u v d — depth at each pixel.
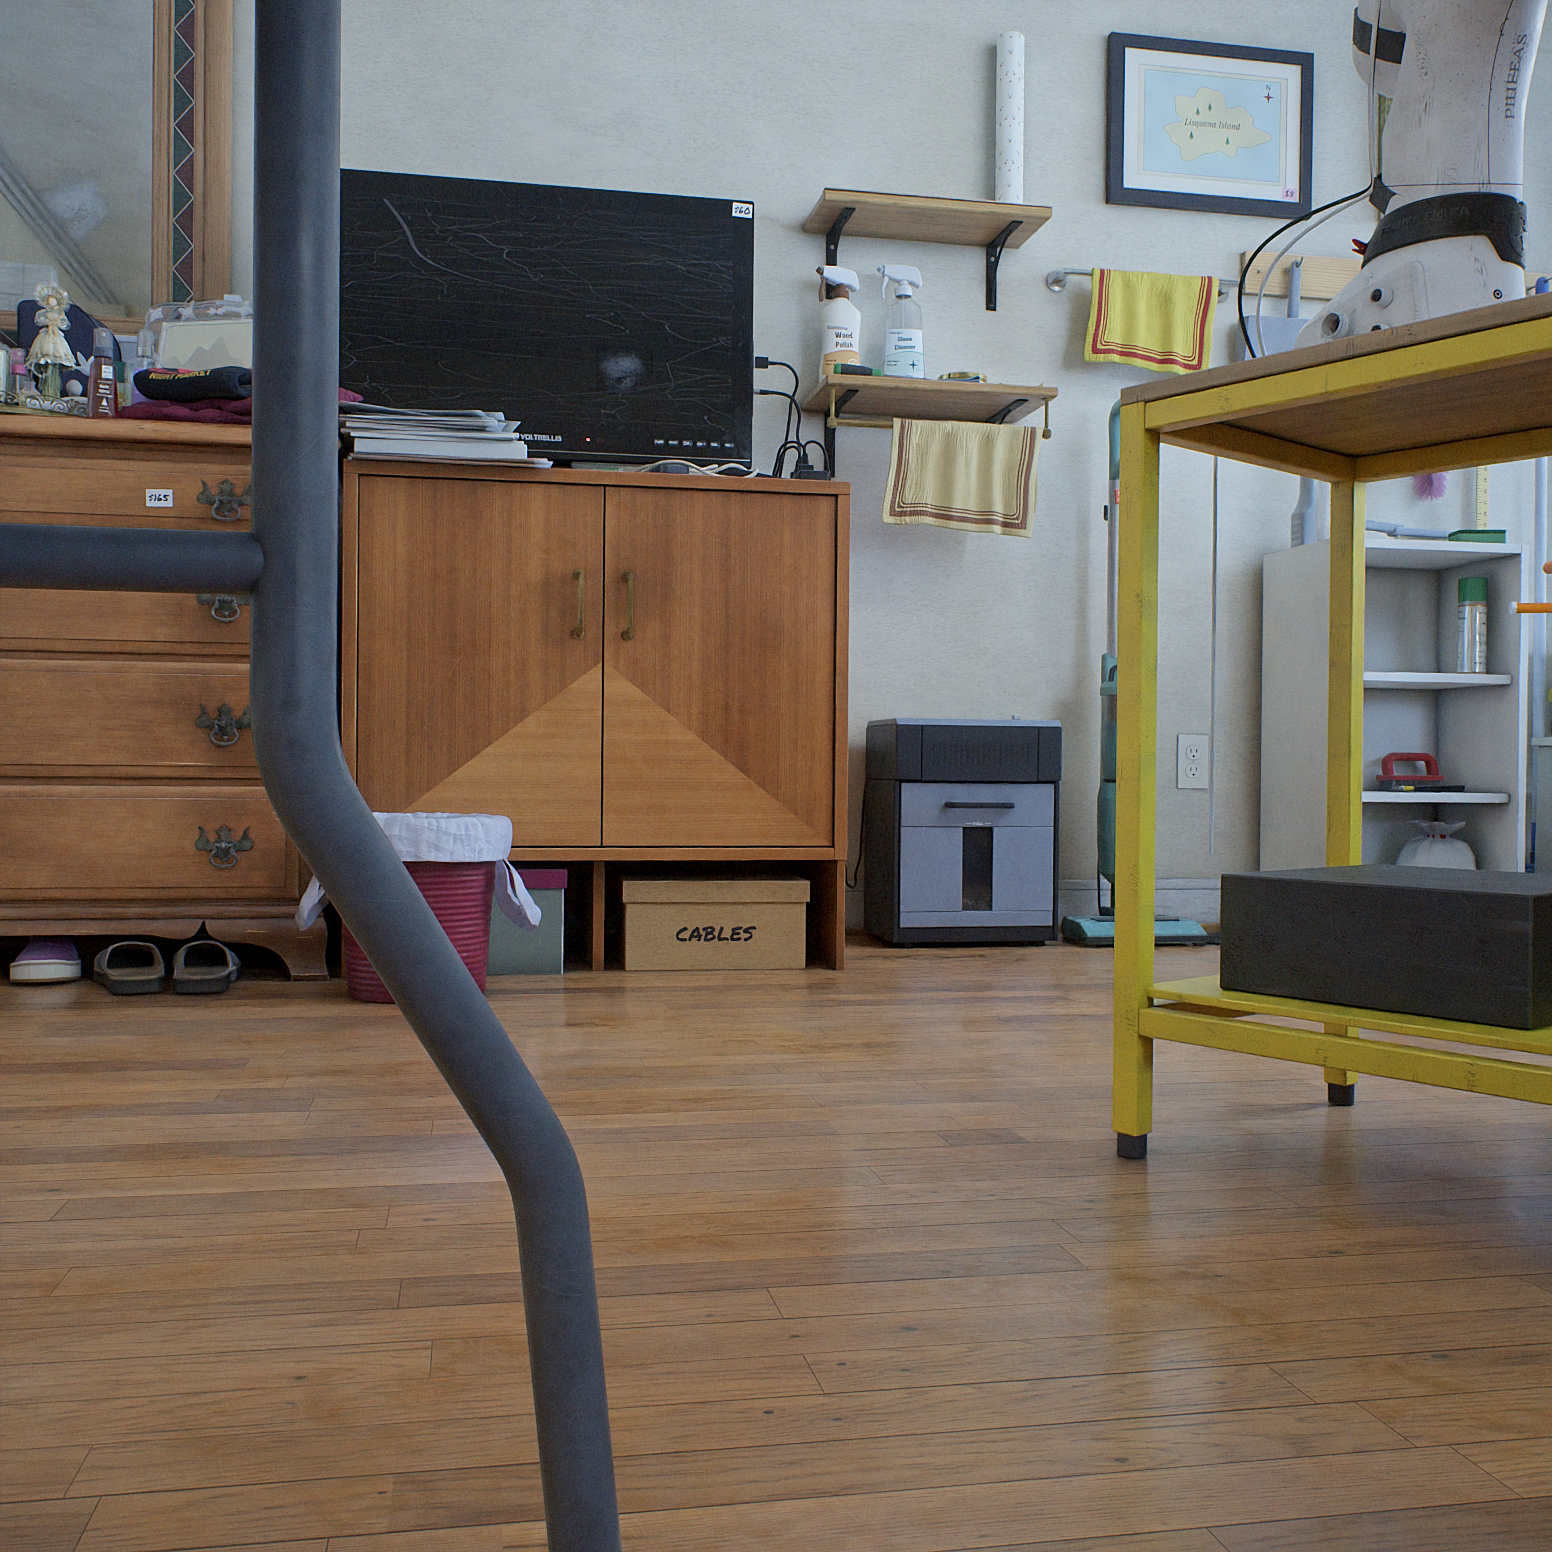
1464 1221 1.161
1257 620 3.284
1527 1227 1.147
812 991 2.320
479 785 2.450
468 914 2.195
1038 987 2.386
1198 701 3.260
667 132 3.037
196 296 2.840
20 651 2.328
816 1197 1.209
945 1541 0.673
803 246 3.091
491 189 2.748
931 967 2.613
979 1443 0.771
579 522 2.476
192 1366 0.860
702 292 2.821
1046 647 3.195
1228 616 3.272
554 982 2.391
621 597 2.490
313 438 0.452
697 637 2.514
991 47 3.161
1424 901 1.190
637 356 2.799
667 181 3.038
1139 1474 0.739
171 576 0.448
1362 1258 1.070
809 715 2.551
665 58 3.035
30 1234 1.096
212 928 2.358
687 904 2.548
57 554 0.440
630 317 2.796
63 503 2.328
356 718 2.414
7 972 2.445
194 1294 0.976
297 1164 1.294
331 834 0.459
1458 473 3.371
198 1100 1.535
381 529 2.418
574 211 2.776
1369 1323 0.944
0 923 2.307
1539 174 3.402
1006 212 2.973
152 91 2.831
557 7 2.994
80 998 2.185
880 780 2.966
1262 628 3.287
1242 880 1.314
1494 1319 0.953
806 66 3.089
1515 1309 0.971
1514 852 3.073
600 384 2.787
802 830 2.550
